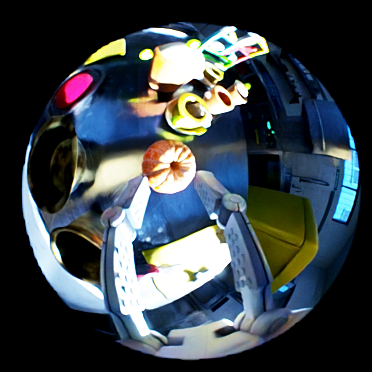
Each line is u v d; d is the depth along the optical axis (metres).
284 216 0.451
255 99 1.087
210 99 0.121
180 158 0.095
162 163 0.085
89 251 0.058
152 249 0.141
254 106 0.788
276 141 0.784
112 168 0.093
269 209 0.575
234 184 0.236
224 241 0.209
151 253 0.141
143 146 0.109
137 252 0.128
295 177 1.080
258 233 0.483
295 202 0.562
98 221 0.067
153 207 0.133
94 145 0.072
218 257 0.279
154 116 0.106
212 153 0.176
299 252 0.235
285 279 0.264
